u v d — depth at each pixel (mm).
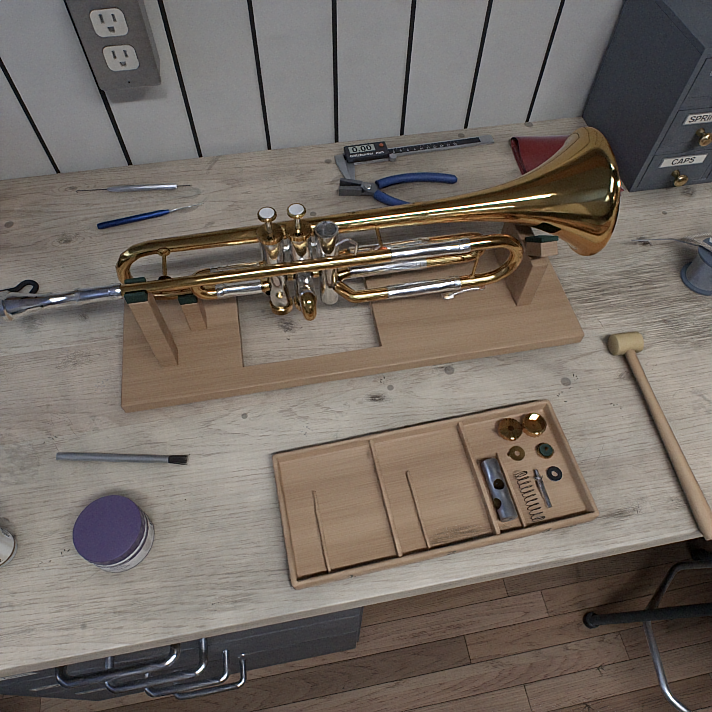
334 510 545
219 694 1208
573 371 637
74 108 729
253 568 521
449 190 785
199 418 599
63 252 715
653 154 737
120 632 491
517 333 640
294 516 542
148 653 734
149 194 771
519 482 563
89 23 607
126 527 496
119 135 774
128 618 497
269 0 665
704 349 655
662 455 586
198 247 535
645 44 710
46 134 751
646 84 720
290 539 522
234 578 516
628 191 790
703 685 1232
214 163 805
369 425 598
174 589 510
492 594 1323
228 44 698
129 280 516
